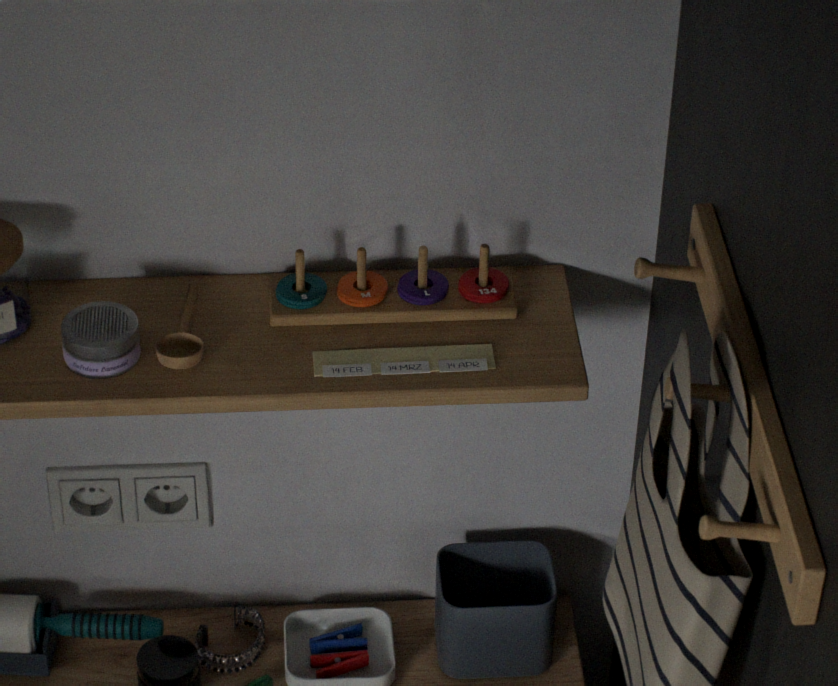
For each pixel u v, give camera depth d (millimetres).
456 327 1800
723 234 1579
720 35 1562
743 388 1452
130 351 1740
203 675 2036
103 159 1773
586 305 1906
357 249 1850
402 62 1733
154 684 1973
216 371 1750
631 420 1997
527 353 1774
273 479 2014
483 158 1798
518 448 2009
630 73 1754
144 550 2061
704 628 1477
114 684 2025
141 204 1805
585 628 2172
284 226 1829
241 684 2027
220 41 1709
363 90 1748
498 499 2049
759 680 1502
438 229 1842
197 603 2112
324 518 2050
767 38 1414
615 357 1947
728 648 1606
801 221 1341
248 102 1748
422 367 1754
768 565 1464
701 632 1478
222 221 1822
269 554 2076
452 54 1732
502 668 2026
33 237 1819
